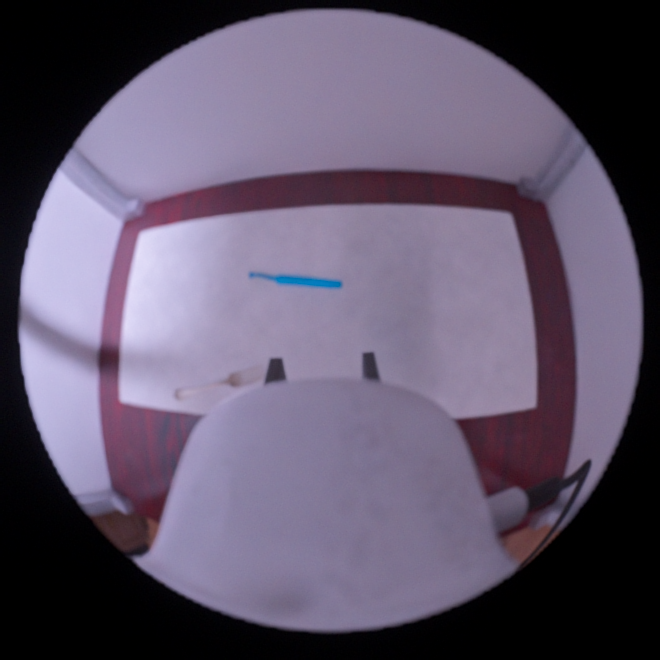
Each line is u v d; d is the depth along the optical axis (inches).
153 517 16.38
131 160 15.80
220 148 17.19
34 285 10.64
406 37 7.75
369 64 10.50
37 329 11.34
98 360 19.55
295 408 2.04
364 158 19.23
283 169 20.46
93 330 19.10
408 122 15.09
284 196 20.62
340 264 19.07
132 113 10.77
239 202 20.93
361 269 18.88
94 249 18.64
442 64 9.44
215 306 19.28
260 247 19.87
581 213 13.74
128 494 16.90
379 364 17.59
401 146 17.58
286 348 18.28
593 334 13.97
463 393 16.72
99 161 14.05
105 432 18.19
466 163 18.39
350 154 18.82
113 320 20.10
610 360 11.50
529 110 10.48
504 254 18.24
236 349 18.56
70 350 15.82
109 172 16.10
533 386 16.23
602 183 9.07
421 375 17.22
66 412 14.00
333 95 13.15
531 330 17.00
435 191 19.69
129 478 17.22
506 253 18.24
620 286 10.14
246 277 19.49
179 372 18.60
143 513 16.47
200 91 11.32
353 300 18.51
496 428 16.03
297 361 18.04
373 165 20.01
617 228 9.07
